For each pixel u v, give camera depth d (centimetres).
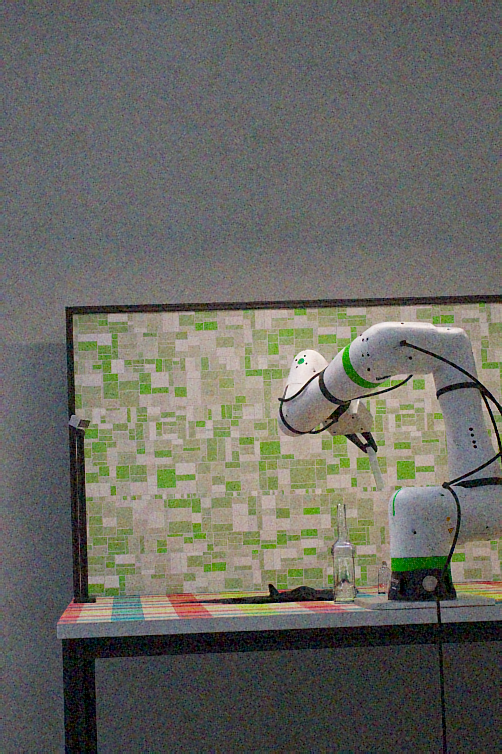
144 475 506.7
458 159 548.2
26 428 531.1
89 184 538.8
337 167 545.1
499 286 545.7
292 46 547.2
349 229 543.7
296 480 509.8
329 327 514.3
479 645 535.8
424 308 516.8
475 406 408.4
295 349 513.0
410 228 545.2
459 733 533.1
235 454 509.1
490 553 512.1
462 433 405.8
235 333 512.1
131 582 503.9
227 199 541.6
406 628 379.5
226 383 510.7
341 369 413.3
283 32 547.4
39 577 527.6
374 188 545.4
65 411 532.4
